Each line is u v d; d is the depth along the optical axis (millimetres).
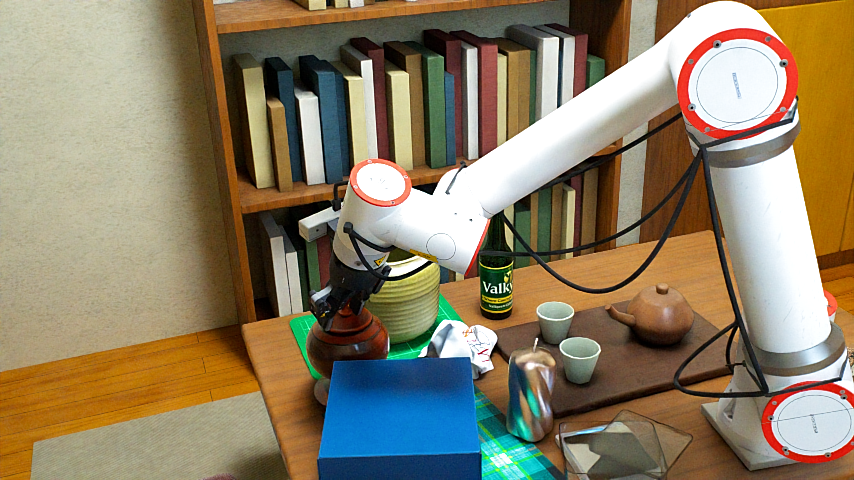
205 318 2279
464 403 1139
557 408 1296
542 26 2239
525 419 1229
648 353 1425
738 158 896
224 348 2205
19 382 2094
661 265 1751
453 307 1622
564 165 1110
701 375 1368
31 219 2023
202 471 1757
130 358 2176
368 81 1952
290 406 1350
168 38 1974
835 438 1007
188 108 2051
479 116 2081
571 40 2111
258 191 1976
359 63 1941
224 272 2247
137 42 1954
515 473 1187
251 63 1917
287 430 1295
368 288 1198
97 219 2078
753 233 940
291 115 1959
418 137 2067
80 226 2070
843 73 2205
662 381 1351
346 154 2026
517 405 1227
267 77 2050
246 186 2008
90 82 1952
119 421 1935
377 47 1985
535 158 1106
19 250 2041
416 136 2064
